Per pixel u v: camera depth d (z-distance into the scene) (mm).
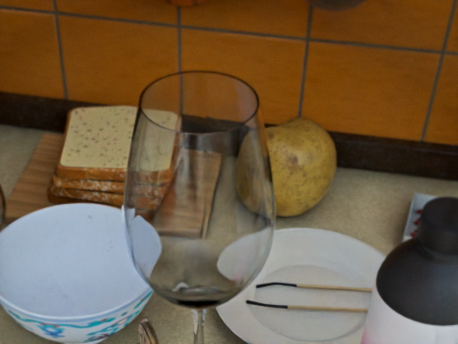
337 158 741
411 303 376
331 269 645
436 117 712
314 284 633
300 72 709
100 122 690
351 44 684
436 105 704
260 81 722
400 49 678
